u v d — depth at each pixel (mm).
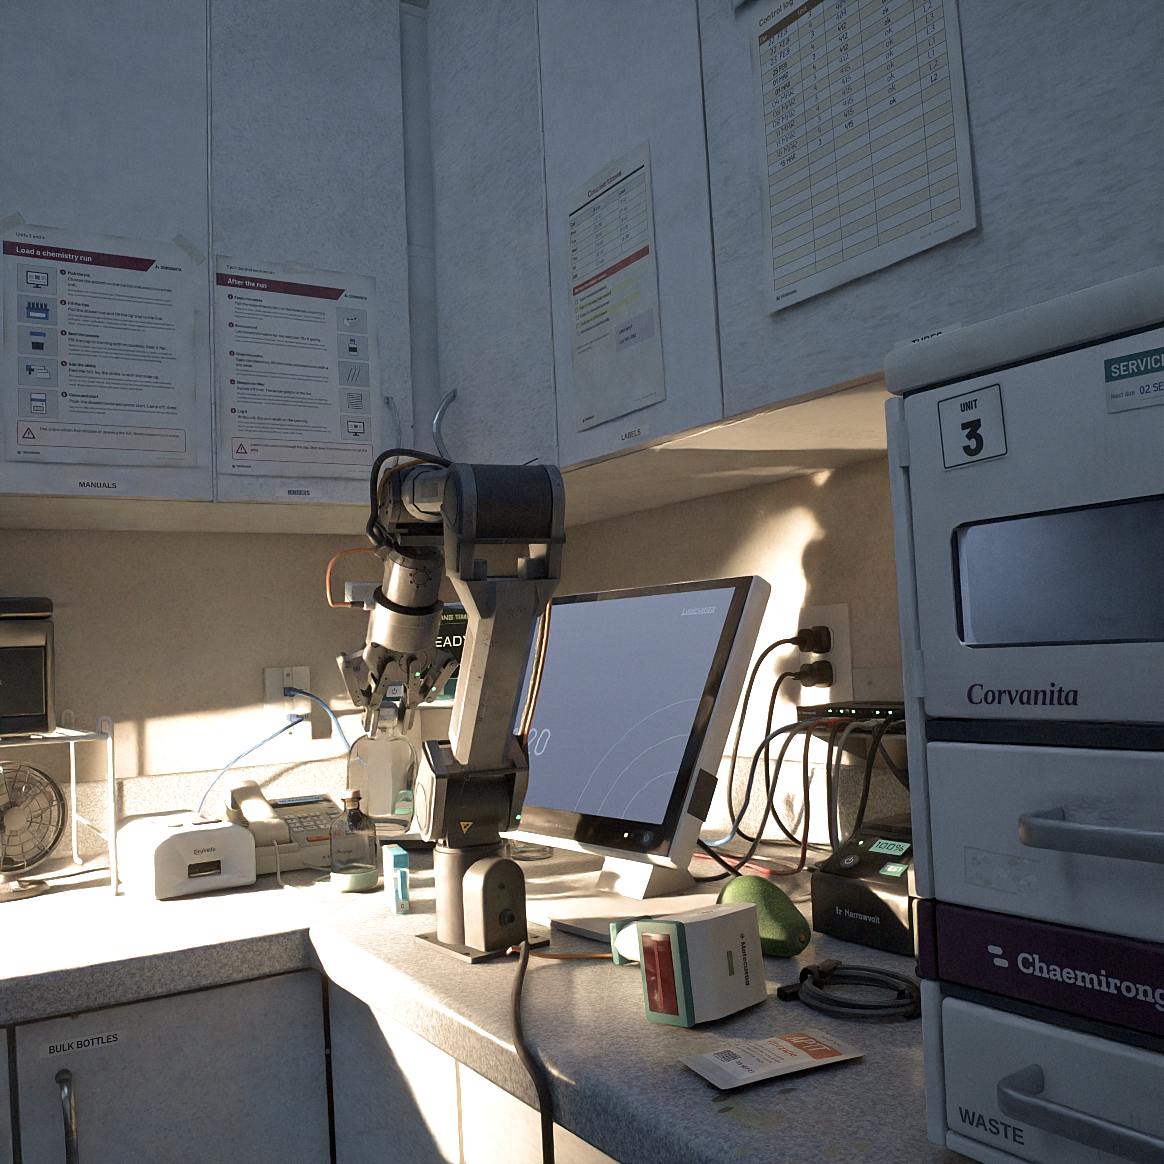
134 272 1290
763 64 941
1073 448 447
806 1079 616
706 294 1012
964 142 765
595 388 1164
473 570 821
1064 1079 450
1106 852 402
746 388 968
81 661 1524
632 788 969
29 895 1206
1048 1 711
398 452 1053
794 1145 535
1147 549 638
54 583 1512
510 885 919
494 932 906
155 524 1517
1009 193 740
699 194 1019
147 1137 961
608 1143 613
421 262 1529
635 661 1053
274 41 1411
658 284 1074
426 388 1518
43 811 1251
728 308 987
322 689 1717
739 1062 627
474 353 1398
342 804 1697
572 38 1201
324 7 1454
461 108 1426
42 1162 912
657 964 716
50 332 1233
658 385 1073
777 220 926
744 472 1310
